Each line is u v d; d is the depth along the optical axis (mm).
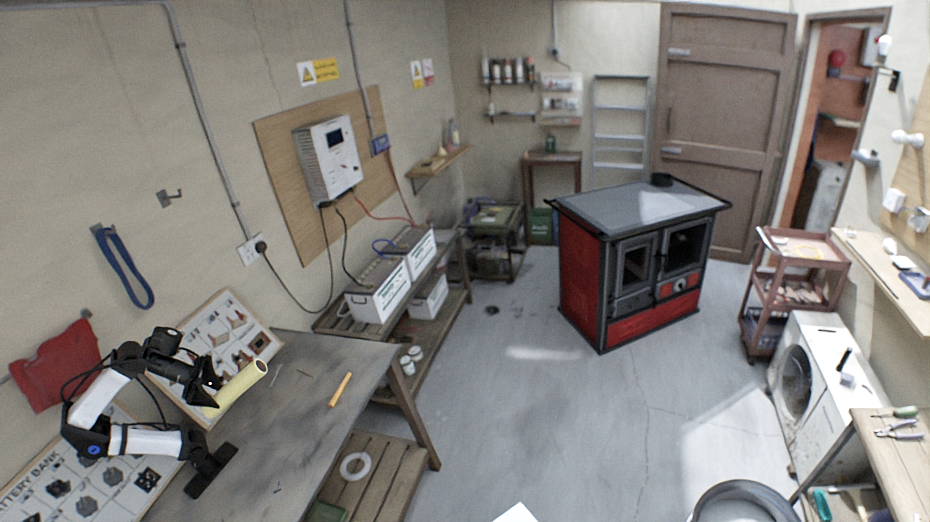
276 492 874
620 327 2397
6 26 456
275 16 1251
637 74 2885
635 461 1836
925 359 1223
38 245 607
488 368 2396
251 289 1372
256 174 1336
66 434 552
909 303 1135
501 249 3187
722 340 2527
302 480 912
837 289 1865
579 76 2941
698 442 1899
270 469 930
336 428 1063
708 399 2128
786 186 2833
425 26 2506
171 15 828
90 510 644
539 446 1932
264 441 1006
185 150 1005
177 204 1007
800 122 2524
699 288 2626
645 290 2337
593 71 2926
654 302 2473
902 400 1331
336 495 1456
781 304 1986
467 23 2810
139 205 874
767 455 1792
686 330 2627
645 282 2302
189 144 1016
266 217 1420
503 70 3016
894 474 905
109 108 732
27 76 522
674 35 2490
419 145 2710
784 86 2397
